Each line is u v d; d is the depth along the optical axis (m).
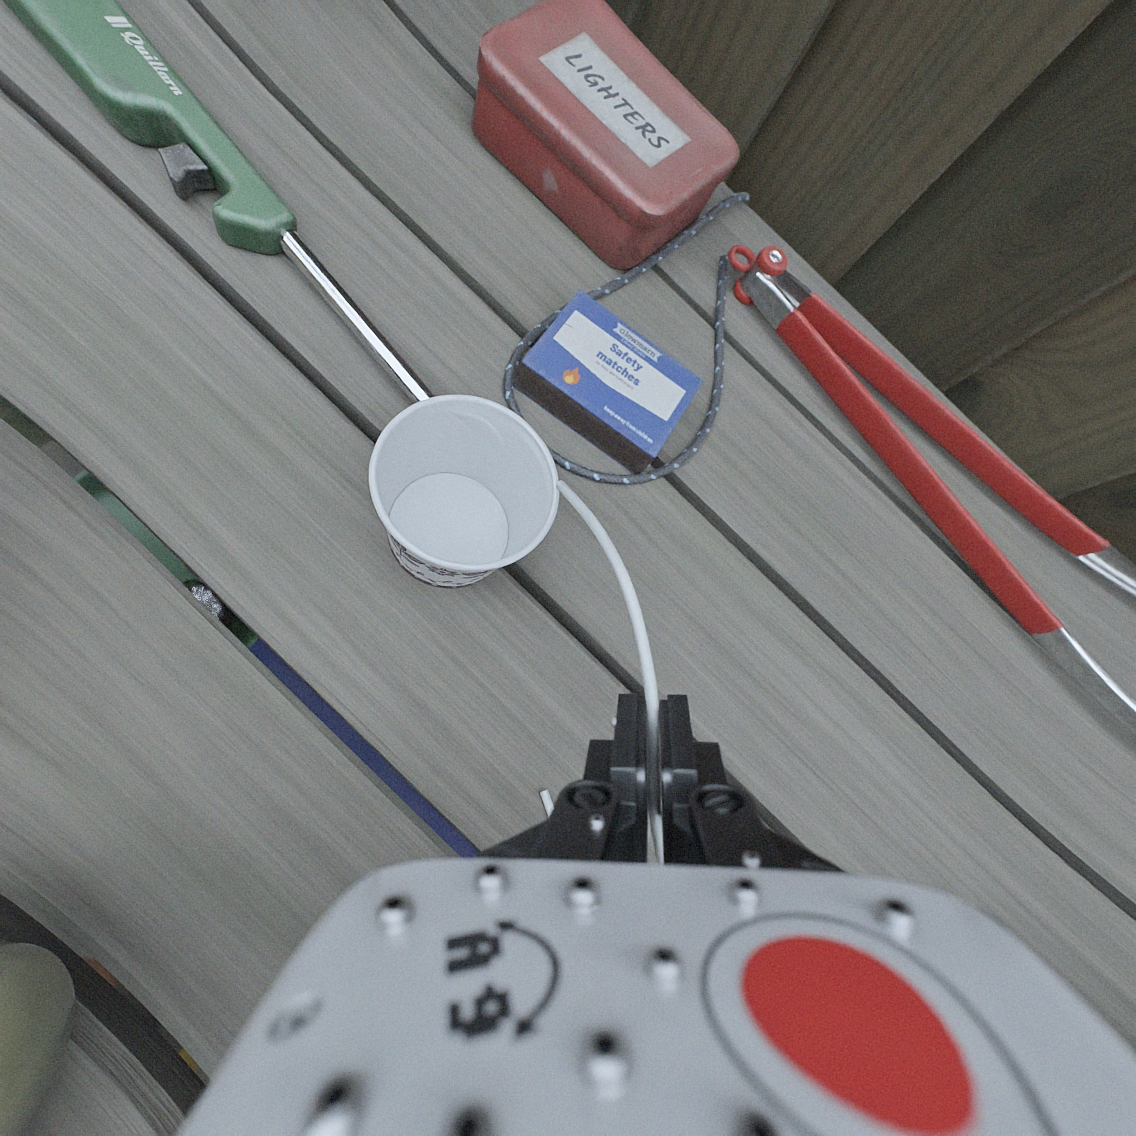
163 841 0.216
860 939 0.084
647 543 0.303
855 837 0.288
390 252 0.311
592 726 0.269
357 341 0.292
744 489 0.329
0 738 0.214
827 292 0.391
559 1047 0.069
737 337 0.362
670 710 0.163
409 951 0.085
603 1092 0.065
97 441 0.248
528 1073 0.067
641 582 0.296
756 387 0.352
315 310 0.291
